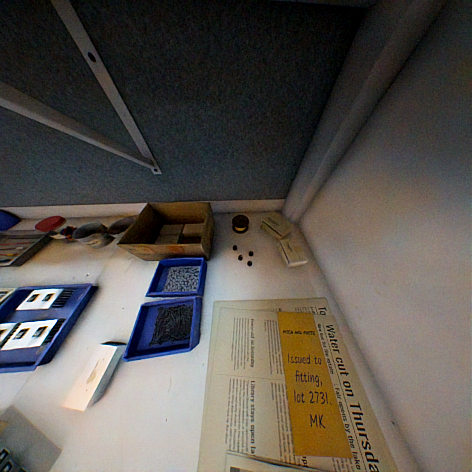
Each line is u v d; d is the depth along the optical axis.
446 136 0.157
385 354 0.232
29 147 0.326
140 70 0.235
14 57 0.211
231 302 0.343
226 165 0.409
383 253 0.233
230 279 0.387
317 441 0.201
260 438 0.203
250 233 0.513
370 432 0.207
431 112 0.168
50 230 0.405
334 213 0.349
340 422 0.213
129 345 0.256
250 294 0.360
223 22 0.200
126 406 0.224
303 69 0.247
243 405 0.226
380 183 0.234
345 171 0.308
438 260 0.167
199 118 0.303
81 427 0.207
